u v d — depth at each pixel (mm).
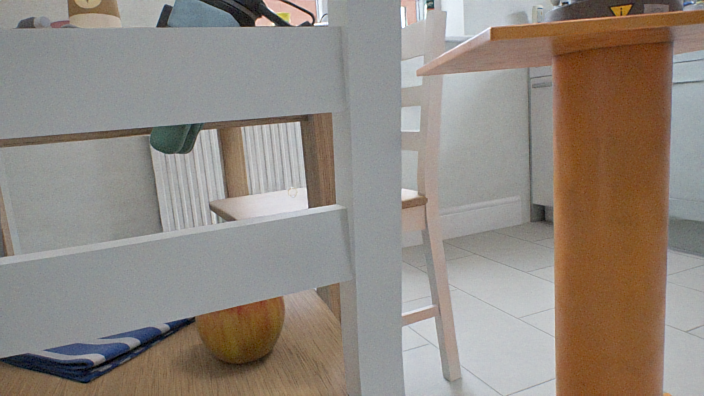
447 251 2220
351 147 272
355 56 258
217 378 381
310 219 284
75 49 214
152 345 443
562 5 666
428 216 1088
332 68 264
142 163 1863
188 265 258
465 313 1553
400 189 289
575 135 640
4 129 208
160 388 374
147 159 1868
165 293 255
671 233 1983
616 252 634
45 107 212
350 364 331
